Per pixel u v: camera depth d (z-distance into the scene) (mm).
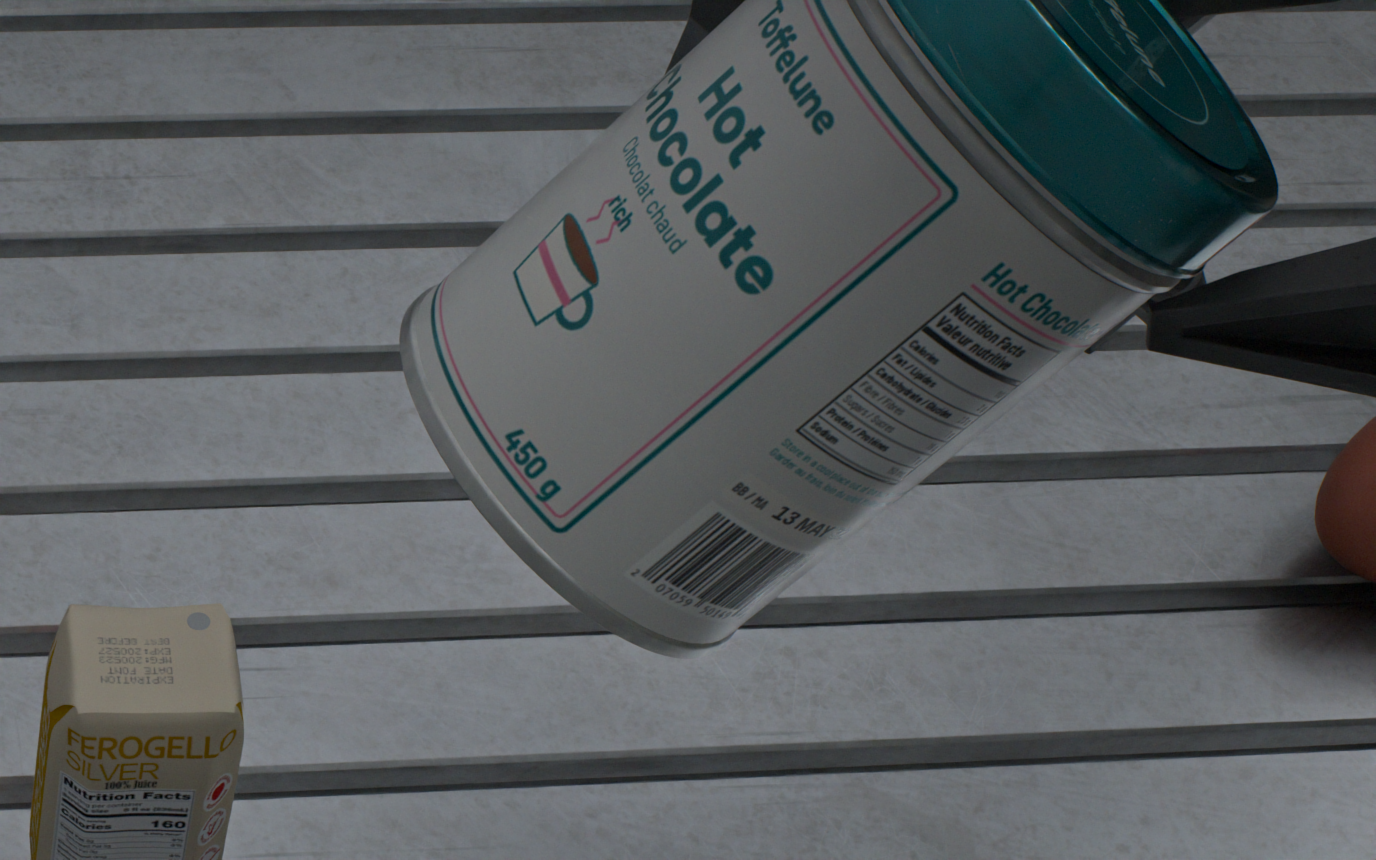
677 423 565
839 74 542
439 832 894
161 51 1082
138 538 952
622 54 1095
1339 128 1095
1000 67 524
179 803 803
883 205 539
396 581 948
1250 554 974
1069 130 523
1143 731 931
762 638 943
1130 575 966
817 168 544
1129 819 911
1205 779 921
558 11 1112
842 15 544
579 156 594
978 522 976
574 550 580
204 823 812
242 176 1048
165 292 1014
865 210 541
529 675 929
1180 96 553
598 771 919
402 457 977
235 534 955
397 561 952
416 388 594
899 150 536
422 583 948
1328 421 1010
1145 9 578
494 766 912
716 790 908
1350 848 909
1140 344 1037
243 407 986
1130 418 1006
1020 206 532
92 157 1049
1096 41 536
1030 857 900
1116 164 525
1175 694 939
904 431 563
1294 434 1006
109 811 804
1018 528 975
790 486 569
